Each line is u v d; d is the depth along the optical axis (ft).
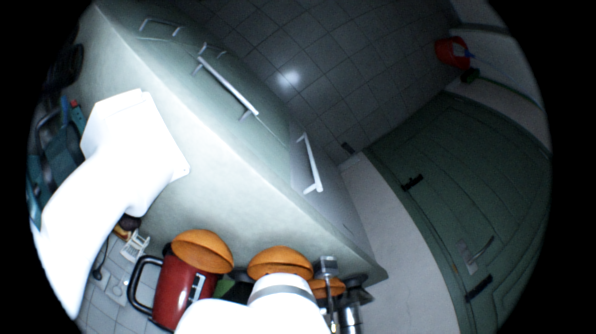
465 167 1.606
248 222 0.838
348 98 3.163
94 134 0.277
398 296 1.322
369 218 2.504
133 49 0.332
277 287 0.445
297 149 1.759
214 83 0.918
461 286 0.771
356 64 2.741
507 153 0.879
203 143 0.590
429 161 2.272
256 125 1.079
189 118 0.531
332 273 0.958
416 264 1.452
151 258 0.862
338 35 2.411
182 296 0.730
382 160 3.153
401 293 1.324
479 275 0.644
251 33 2.390
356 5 1.939
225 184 0.699
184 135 0.567
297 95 3.153
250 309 0.312
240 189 0.715
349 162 3.827
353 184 3.313
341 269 1.213
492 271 0.496
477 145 1.517
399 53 2.465
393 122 3.410
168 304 0.631
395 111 3.256
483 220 0.996
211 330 0.201
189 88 0.644
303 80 2.979
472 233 1.065
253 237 0.914
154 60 0.443
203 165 0.645
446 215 1.522
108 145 0.309
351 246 1.078
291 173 1.214
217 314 0.249
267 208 0.779
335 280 1.077
